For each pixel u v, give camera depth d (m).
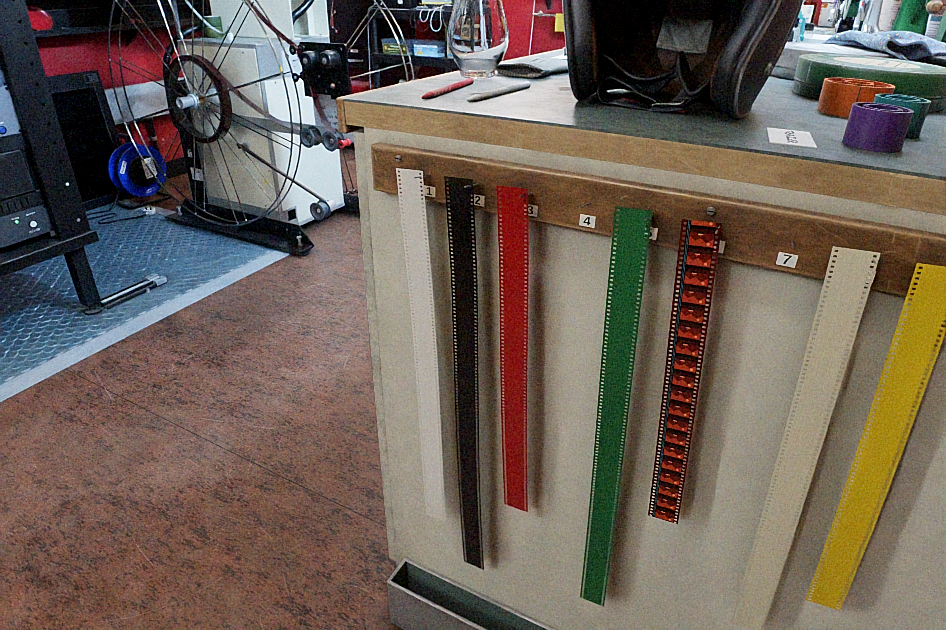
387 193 0.715
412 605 0.995
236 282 2.250
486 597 0.978
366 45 3.675
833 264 0.482
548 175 0.589
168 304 2.076
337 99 0.690
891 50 0.913
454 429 0.839
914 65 0.750
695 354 0.574
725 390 0.614
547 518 0.827
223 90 2.202
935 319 0.463
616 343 0.609
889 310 0.506
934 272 0.448
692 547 0.725
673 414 0.617
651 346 0.634
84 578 1.117
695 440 0.658
